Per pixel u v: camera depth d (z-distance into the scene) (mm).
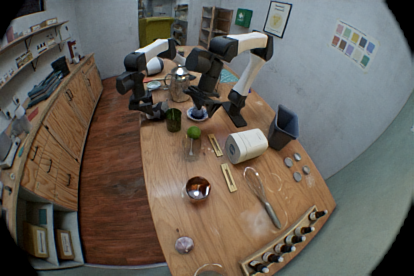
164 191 408
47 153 552
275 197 426
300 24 926
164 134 571
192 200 354
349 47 525
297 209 386
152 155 494
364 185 271
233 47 329
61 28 832
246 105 793
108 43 1982
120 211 959
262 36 380
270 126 666
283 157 560
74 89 1081
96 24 1516
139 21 2403
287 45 1231
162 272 503
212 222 356
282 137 516
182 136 576
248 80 539
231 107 667
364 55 406
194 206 388
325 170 1049
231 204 404
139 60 397
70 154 907
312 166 535
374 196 150
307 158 568
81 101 1269
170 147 531
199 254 278
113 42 2026
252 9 1479
